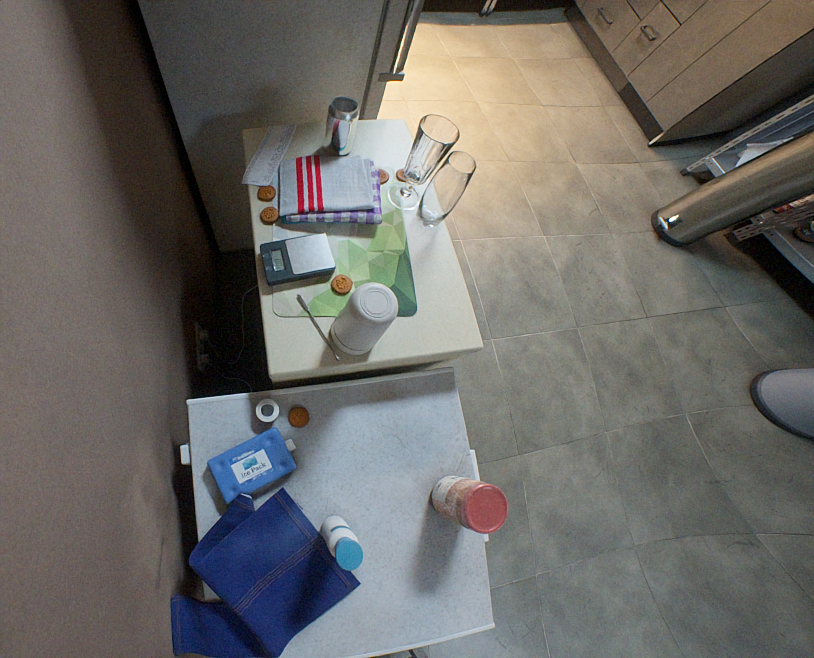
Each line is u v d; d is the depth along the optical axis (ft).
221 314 5.289
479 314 5.175
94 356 1.423
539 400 4.771
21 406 0.928
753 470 4.317
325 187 2.095
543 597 3.977
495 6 7.700
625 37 6.298
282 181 2.191
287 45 2.369
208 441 2.050
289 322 1.964
